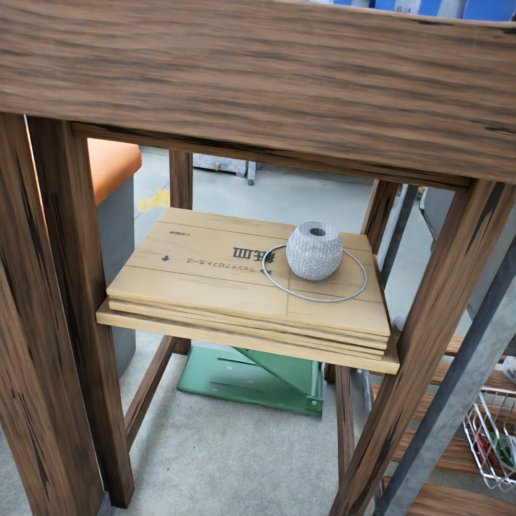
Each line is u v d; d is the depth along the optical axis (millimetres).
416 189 815
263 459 859
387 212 791
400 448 716
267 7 233
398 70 241
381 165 354
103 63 261
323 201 2045
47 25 254
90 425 612
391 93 248
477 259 379
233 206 1890
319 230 523
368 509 790
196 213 647
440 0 287
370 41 235
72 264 449
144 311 479
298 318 455
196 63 254
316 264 495
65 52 261
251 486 807
